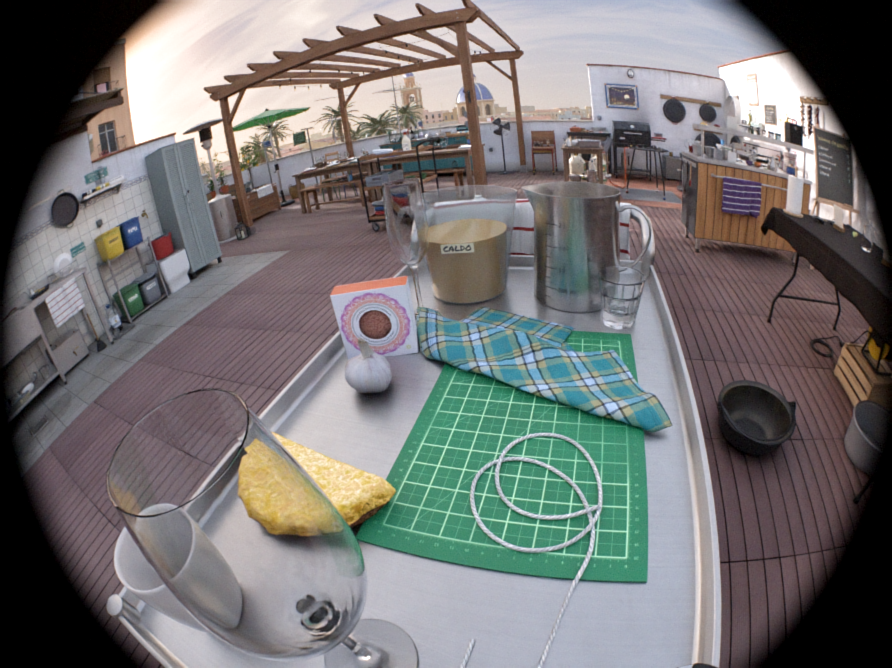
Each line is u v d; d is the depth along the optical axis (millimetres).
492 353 503
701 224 2940
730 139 5594
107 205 3196
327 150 8693
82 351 2850
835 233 1374
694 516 273
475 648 217
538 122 7052
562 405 421
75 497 1351
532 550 277
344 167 5959
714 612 178
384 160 5715
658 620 205
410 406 456
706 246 3258
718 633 162
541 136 7003
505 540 292
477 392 459
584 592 242
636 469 330
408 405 458
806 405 1377
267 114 6508
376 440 414
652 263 660
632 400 387
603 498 311
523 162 7440
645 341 506
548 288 603
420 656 215
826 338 1759
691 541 254
